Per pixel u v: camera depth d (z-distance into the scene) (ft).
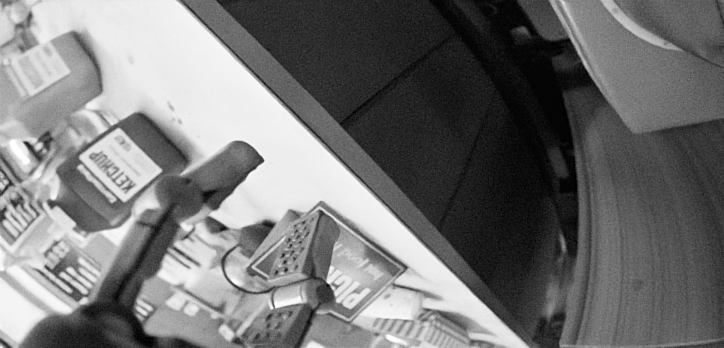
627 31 0.473
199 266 6.910
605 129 1.198
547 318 8.456
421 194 1.158
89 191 0.880
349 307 0.985
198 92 0.758
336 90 0.962
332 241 0.317
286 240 0.313
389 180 0.844
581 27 0.552
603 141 1.148
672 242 0.552
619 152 1.019
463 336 1.524
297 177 0.890
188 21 0.529
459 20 2.230
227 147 0.262
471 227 1.402
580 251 0.811
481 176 1.600
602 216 0.855
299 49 0.887
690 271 0.431
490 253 1.519
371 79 1.105
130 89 0.987
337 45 1.017
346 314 0.979
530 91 3.136
